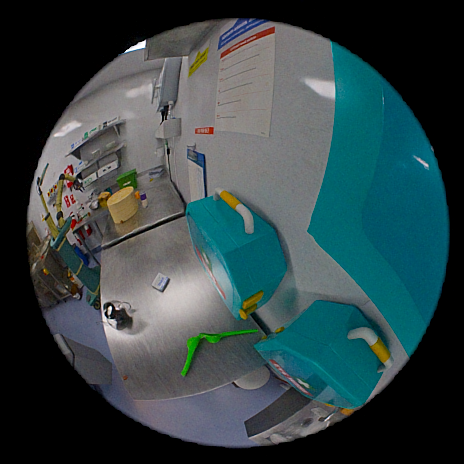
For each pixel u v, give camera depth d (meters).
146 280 0.531
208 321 0.444
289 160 0.183
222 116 0.261
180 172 0.827
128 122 0.897
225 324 0.441
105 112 0.515
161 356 0.296
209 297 0.519
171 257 0.646
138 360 0.244
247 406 0.447
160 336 0.361
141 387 0.141
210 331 0.415
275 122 0.166
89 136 0.475
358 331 0.082
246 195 0.311
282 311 0.339
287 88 0.109
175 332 0.389
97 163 0.858
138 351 0.276
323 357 0.118
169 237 0.742
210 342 0.382
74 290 0.759
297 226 0.219
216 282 0.312
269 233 0.238
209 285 0.559
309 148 0.145
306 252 0.218
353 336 0.085
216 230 0.362
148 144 1.315
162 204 0.941
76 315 0.558
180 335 0.384
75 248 0.977
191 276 0.582
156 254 0.648
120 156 1.095
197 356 0.332
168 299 0.487
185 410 0.313
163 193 1.069
